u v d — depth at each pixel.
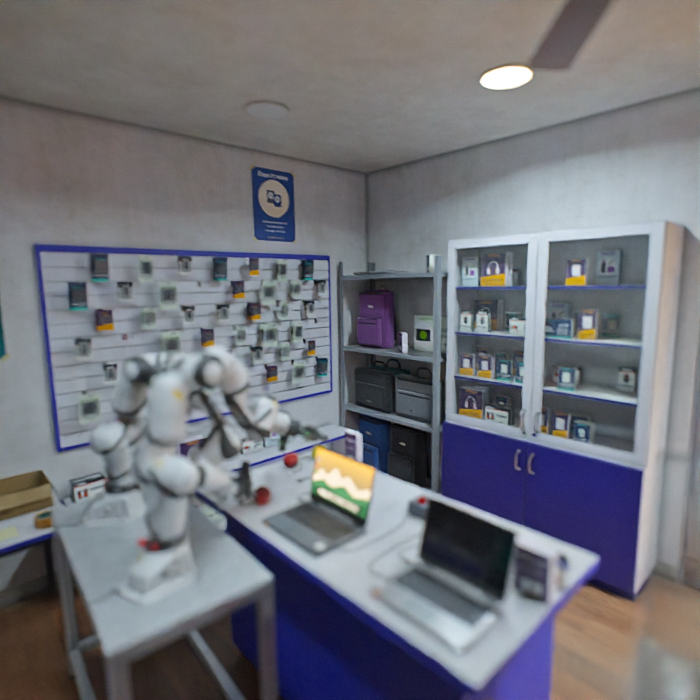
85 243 2.579
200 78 2.103
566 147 2.767
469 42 1.823
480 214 3.226
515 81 2.157
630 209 2.560
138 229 2.761
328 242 3.753
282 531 1.637
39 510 2.278
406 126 2.790
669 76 2.156
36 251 2.410
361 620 1.427
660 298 2.211
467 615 1.212
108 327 2.597
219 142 3.046
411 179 3.625
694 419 2.454
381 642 1.370
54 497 2.417
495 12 1.623
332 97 2.340
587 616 2.345
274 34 1.744
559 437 2.627
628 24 1.712
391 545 1.568
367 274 3.661
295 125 2.743
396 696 1.348
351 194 3.870
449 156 3.356
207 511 3.106
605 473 2.424
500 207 3.113
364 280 4.068
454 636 1.143
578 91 2.312
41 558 2.581
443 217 3.449
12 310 2.384
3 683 1.998
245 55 1.899
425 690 1.259
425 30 1.732
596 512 2.480
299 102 2.398
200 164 2.977
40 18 1.617
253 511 1.818
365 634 1.421
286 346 3.431
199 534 1.713
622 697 1.887
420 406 3.400
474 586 1.311
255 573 1.476
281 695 1.912
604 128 2.609
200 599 1.358
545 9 1.609
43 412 2.520
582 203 2.736
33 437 2.500
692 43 1.857
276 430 1.864
